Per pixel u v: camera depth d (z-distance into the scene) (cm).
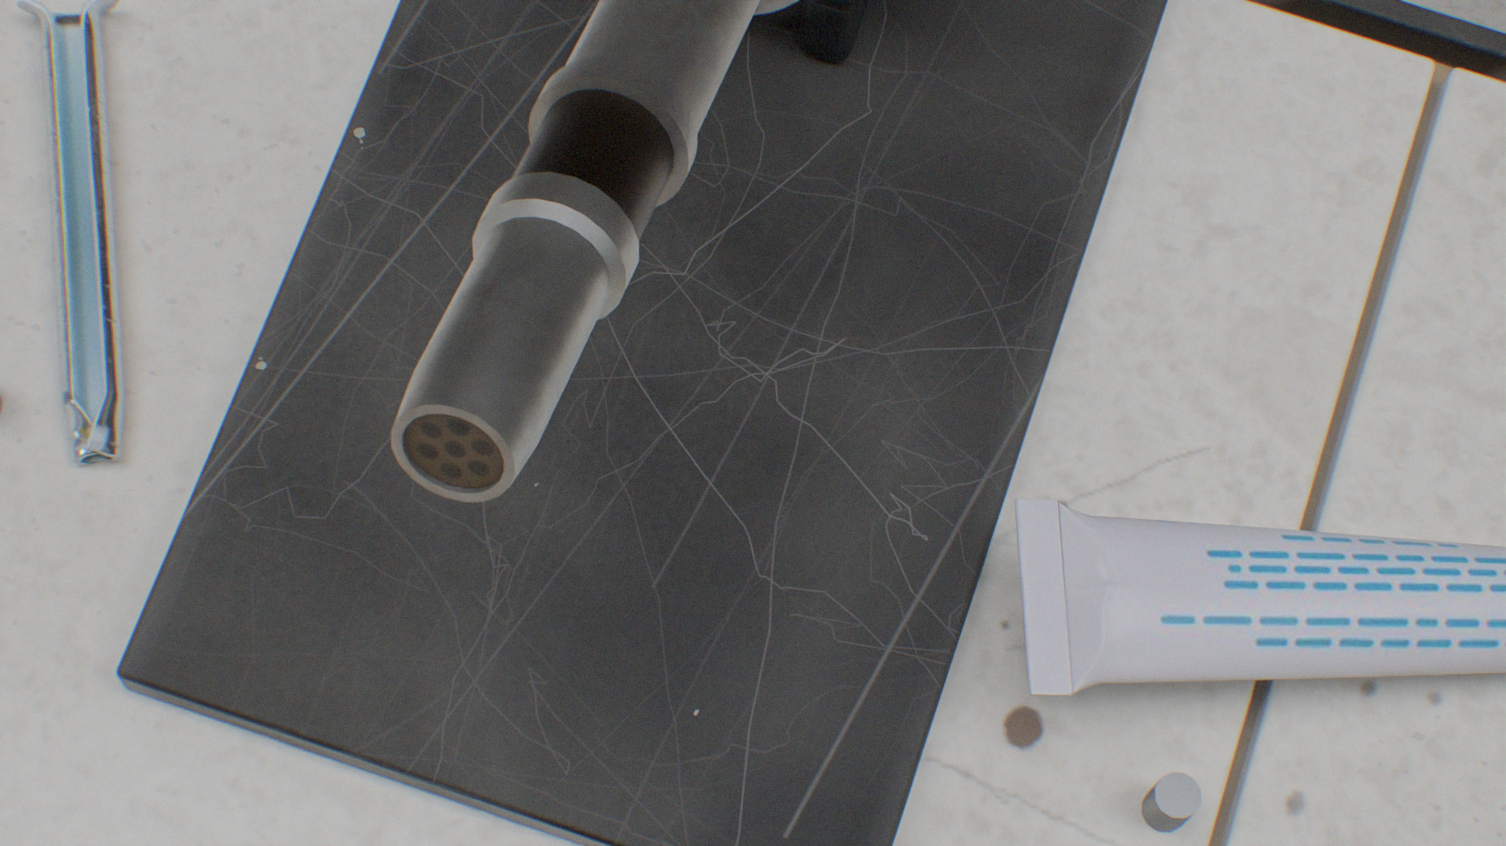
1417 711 39.0
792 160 40.2
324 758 38.1
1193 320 40.6
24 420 39.3
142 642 37.7
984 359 39.4
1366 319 41.5
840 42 39.9
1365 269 41.0
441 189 39.8
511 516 38.4
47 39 40.2
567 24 40.7
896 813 37.4
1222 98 41.7
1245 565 37.2
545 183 26.7
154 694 37.9
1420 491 40.0
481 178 39.9
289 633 37.8
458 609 38.0
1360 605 37.2
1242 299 40.7
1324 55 42.0
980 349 39.5
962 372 39.4
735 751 37.6
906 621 38.2
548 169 27.0
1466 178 41.5
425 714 37.5
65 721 38.1
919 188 40.2
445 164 39.9
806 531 38.6
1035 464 39.8
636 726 37.6
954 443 39.0
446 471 25.4
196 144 40.7
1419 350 40.6
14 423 39.3
